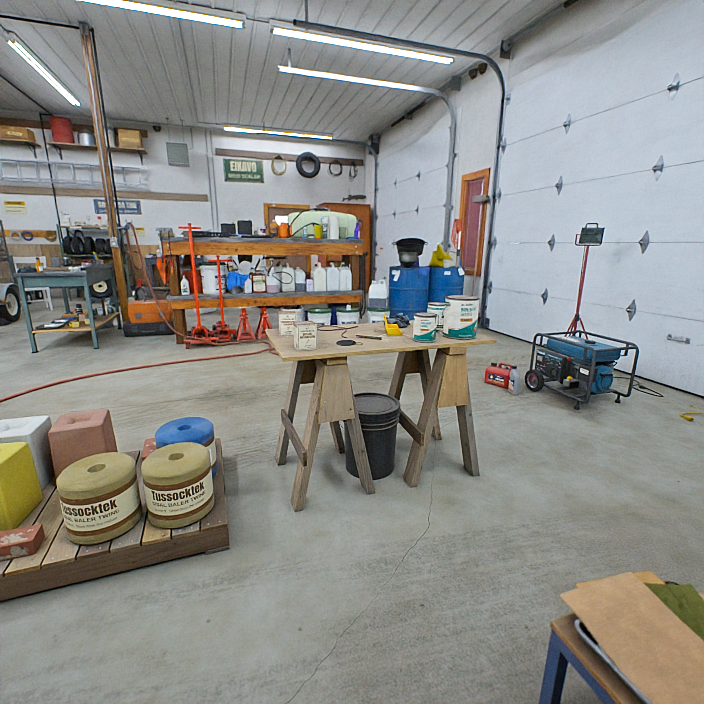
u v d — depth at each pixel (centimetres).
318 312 483.3
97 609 128.7
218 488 172.9
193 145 866.5
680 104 312.4
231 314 671.4
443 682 108.0
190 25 461.0
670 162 322.4
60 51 526.2
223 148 883.0
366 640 119.3
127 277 836.9
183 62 555.2
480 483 198.7
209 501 155.9
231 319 626.8
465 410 192.3
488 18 441.5
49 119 757.9
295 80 612.9
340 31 423.2
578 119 400.2
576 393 322.0
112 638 119.3
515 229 497.0
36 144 768.9
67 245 795.2
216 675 109.3
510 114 490.5
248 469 209.4
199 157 875.8
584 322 411.1
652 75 330.5
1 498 142.4
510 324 518.6
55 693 104.6
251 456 222.3
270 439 241.8
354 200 1007.6
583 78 391.5
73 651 115.4
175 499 144.5
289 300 495.5
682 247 318.6
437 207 669.8
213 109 748.0
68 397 305.0
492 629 123.0
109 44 506.6
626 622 86.4
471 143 578.7
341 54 528.2
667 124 322.4
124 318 544.2
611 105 366.2
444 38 485.3
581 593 92.8
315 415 168.2
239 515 173.8
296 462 216.5
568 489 194.4
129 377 351.6
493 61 482.2
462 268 560.3
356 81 545.2
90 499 134.9
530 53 461.0
